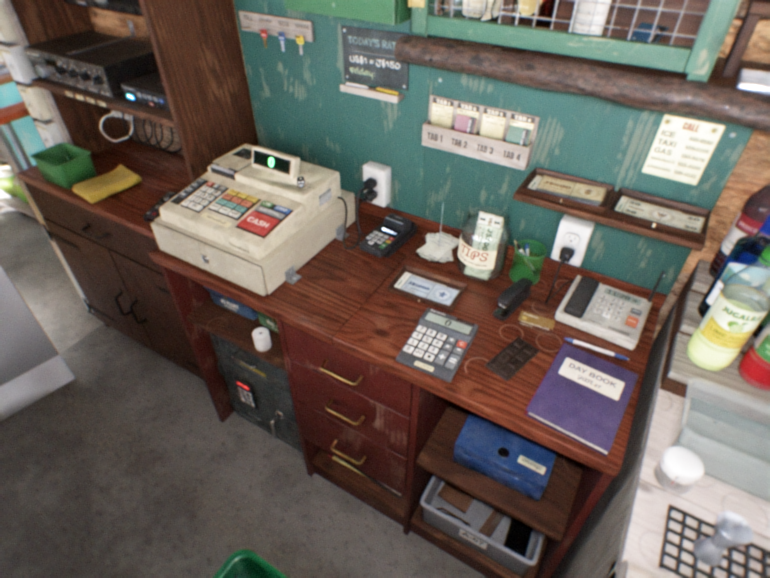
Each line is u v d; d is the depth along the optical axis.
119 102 1.545
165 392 2.166
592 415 0.993
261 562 1.355
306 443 1.717
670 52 0.776
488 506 1.674
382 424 1.341
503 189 1.296
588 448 0.956
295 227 1.327
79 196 1.752
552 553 1.306
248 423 2.044
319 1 1.121
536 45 0.871
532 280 1.315
